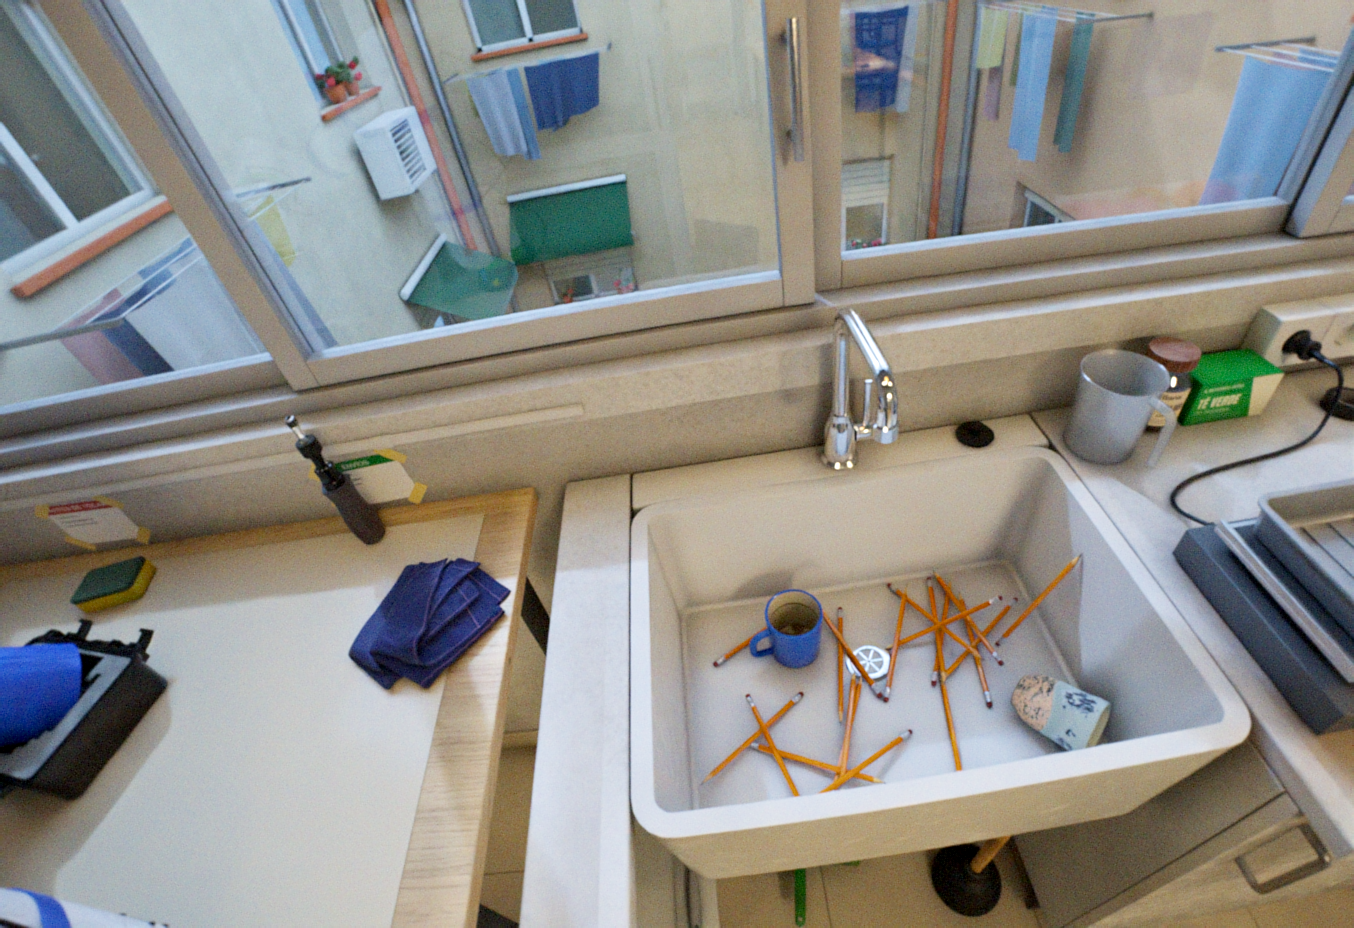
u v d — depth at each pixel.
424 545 0.844
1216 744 0.511
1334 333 0.772
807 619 0.890
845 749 0.750
